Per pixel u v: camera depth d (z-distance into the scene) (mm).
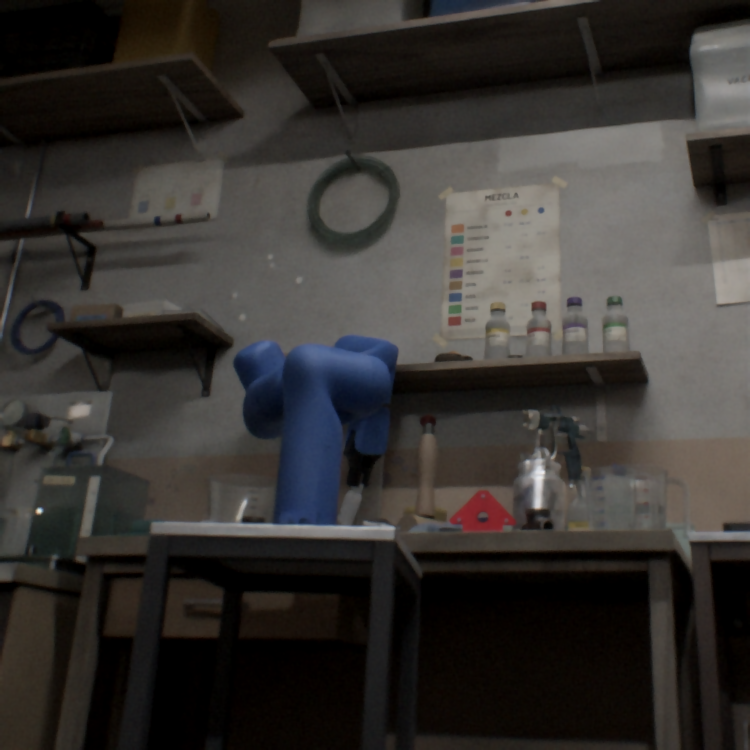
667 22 2554
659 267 2492
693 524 2215
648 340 2423
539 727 2141
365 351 2174
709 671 1688
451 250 2659
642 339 2428
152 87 2893
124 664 2149
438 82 2827
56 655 1949
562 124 2730
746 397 2309
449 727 2187
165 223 2816
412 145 2829
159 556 1370
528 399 2441
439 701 2214
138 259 2915
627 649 2159
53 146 3180
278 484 1594
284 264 2779
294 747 2254
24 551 2402
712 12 2513
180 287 2837
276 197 2877
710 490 2247
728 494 2233
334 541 1369
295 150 2928
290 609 1849
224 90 2924
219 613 1881
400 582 1564
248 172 2939
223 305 2776
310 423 1608
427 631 2281
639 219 2558
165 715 2276
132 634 1908
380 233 2739
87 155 3128
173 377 2724
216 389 2675
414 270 2666
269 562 1607
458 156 2775
